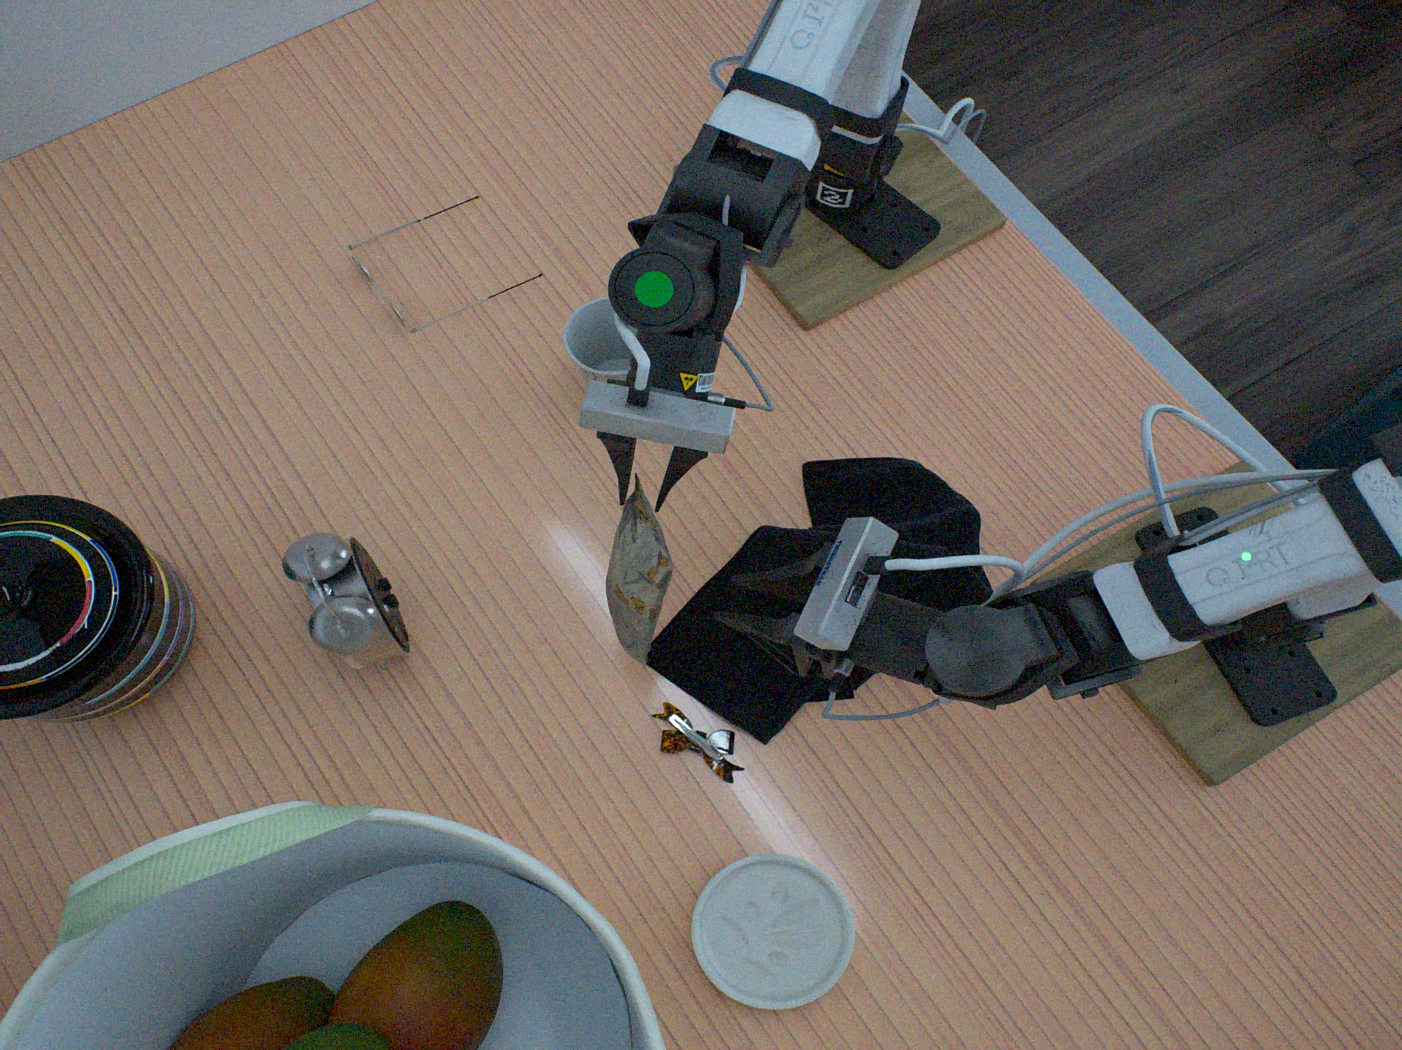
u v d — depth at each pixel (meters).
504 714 1.008
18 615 0.855
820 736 1.004
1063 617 0.773
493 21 1.246
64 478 1.075
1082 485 1.081
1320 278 1.970
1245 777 0.997
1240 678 0.996
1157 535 1.044
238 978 0.920
